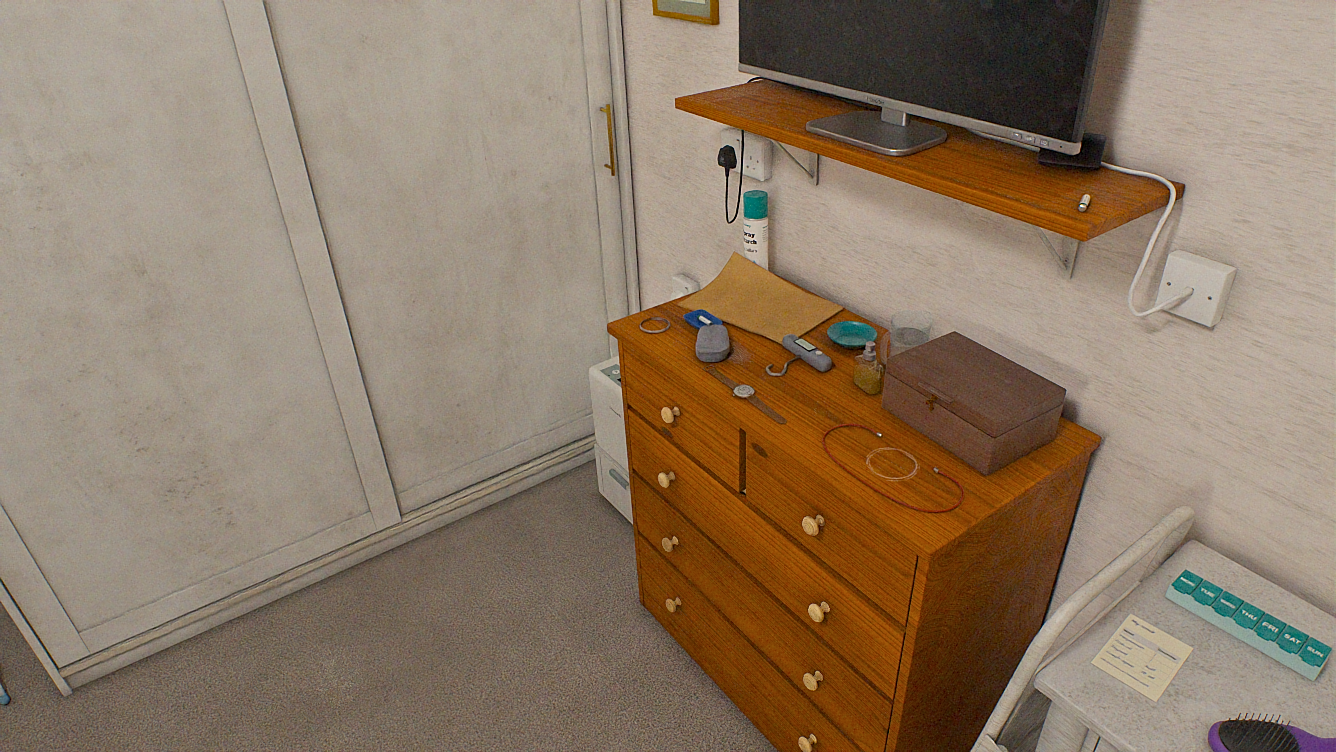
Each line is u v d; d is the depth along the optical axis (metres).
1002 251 1.457
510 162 2.202
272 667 2.093
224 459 2.044
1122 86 1.188
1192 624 1.163
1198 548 1.289
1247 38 1.035
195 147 1.729
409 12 1.897
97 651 2.038
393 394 2.281
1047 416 1.330
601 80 2.250
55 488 1.835
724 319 1.770
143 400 1.874
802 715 1.691
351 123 1.923
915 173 1.234
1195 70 1.100
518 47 2.084
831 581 1.439
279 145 1.819
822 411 1.480
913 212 1.594
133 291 1.771
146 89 1.634
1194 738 1.011
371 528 2.375
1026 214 1.103
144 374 1.853
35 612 1.908
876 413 1.468
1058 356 1.433
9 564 1.831
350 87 1.889
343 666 2.091
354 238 2.040
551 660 2.088
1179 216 1.184
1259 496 1.219
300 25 1.775
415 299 2.204
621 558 2.388
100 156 1.634
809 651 1.581
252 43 1.705
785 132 1.437
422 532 2.496
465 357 2.368
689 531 1.838
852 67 1.382
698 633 1.986
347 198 1.990
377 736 1.915
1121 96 1.194
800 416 1.469
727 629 1.847
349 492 2.294
